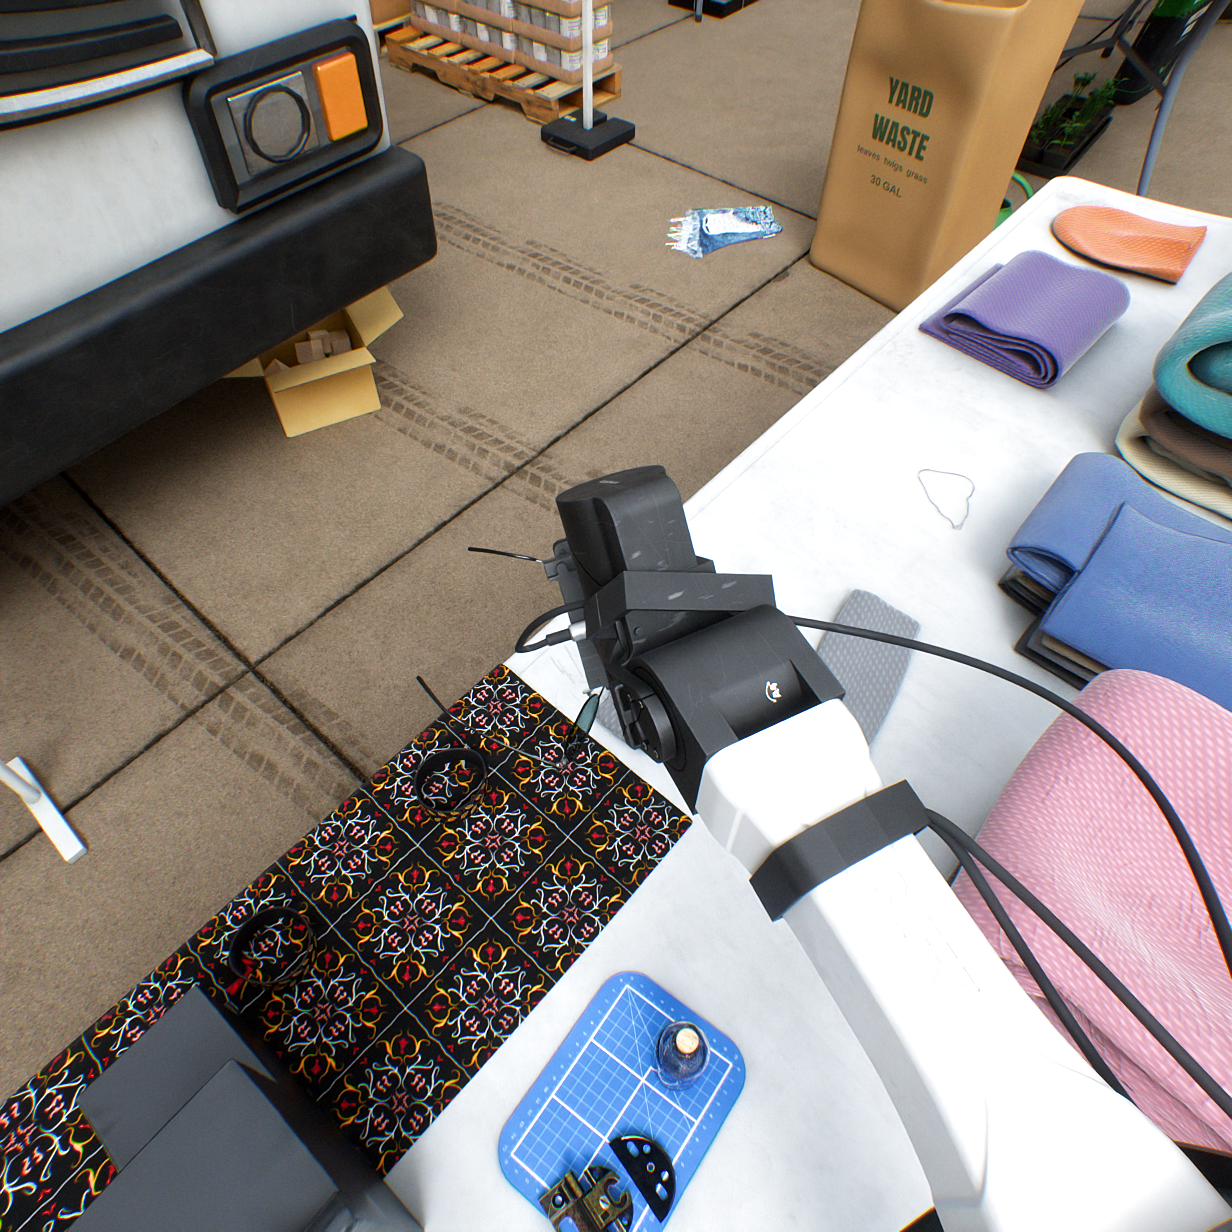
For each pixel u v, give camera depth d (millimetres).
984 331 1172
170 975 696
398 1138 628
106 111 1326
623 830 776
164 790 1597
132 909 1459
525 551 1956
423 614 1847
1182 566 846
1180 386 944
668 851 764
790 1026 676
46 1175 622
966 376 1172
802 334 2451
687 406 2262
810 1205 602
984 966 283
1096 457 938
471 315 2515
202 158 1476
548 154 3132
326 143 1646
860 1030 305
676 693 345
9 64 1197
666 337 2446
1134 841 604
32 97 1220
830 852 303
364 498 2060
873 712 839
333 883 747
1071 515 874
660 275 2638
